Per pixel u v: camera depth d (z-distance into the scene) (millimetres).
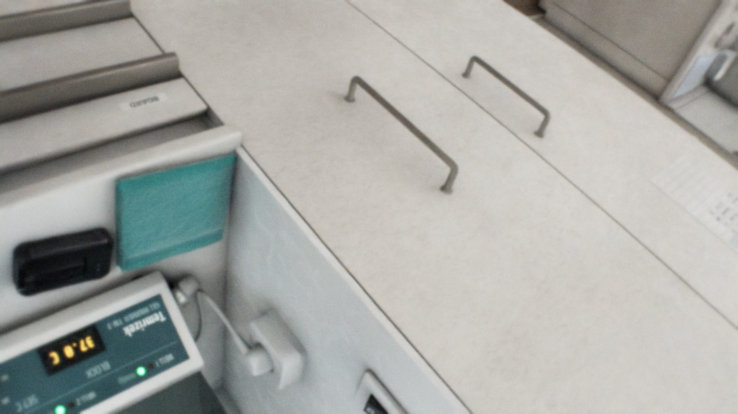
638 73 2536
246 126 693
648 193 797
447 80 885
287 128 708
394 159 713
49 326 608
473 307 577
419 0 1073
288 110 734
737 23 2390
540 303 601
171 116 675
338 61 846
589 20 2631
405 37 950
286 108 736
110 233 618
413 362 517
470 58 880
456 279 598
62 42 731
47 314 634
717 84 2717
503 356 542
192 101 704
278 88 763
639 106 986
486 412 495
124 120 651
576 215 721
